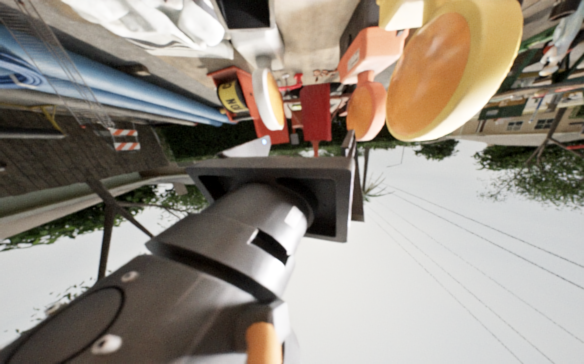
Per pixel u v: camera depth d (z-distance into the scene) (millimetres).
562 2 387
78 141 3486
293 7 329
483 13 140
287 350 71
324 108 903
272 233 65
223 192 126
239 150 137
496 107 4277
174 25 327
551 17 405
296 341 99
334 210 106
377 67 397
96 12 282
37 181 2877
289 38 426
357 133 482
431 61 185
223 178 117
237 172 90
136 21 304
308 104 1095
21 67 1022
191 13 296
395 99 257
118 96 2034
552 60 484
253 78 379
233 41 353
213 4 230
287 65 576
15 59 1004
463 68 159
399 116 257
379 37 333
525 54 1735
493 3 140
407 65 223
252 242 65
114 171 4090
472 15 147
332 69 642
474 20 146
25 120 2833
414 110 222
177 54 452
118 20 318
